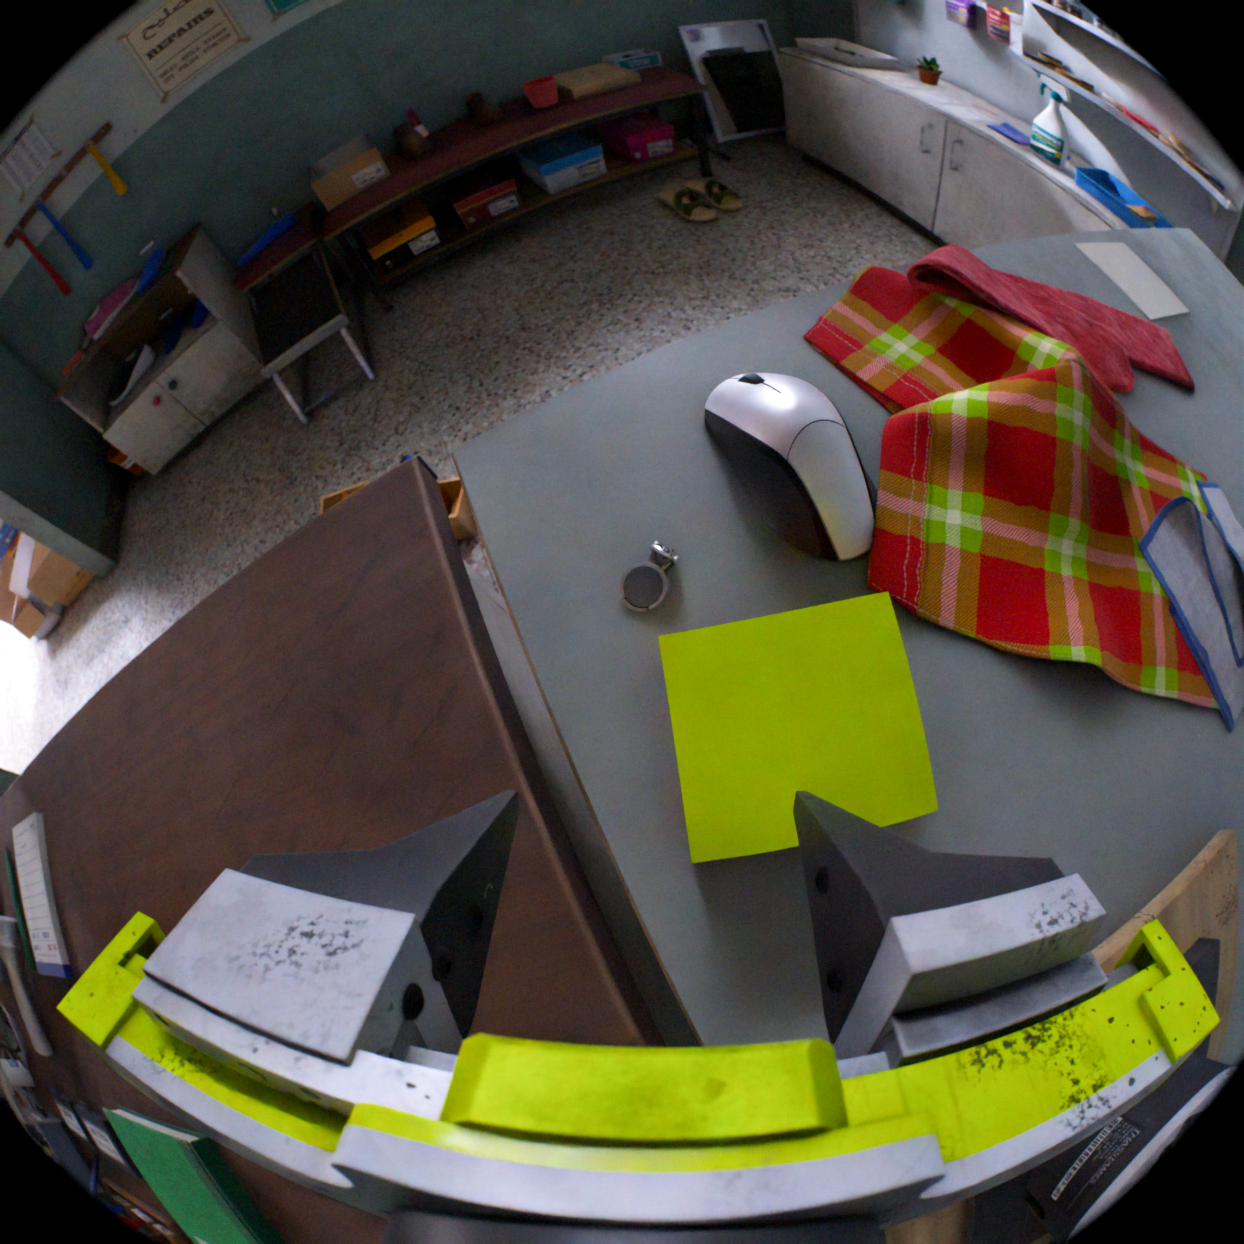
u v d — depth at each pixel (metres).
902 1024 0.054
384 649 0.248
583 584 0.237
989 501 0.199
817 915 0.098
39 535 1.245
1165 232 0.241
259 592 0.281
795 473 0.202
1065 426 0.180
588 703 0.220
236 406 1.659
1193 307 0.209
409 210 1.458
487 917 0.102
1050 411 0.182
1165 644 0.161
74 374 1.082
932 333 0.238
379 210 1.280
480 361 1.408
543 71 1.289
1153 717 0.158
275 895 0.070
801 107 1.254
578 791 0.338
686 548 0.233
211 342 1.350
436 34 1.006
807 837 0.113
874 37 0.943
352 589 0.264
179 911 0.226
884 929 0.065
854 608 0.181
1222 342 0.193
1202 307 0.207
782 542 0.225
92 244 0.978
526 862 0.203
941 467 0.209
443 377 1.419
